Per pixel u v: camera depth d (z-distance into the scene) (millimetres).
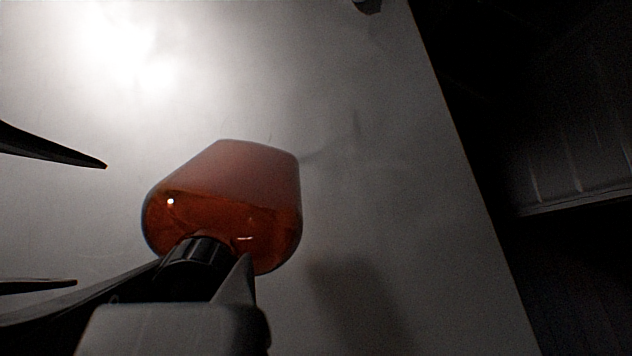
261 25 479
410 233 403
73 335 85
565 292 1203
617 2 782
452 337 372
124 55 462
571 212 1283
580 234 1260
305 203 410
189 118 438
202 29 476
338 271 389
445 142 436
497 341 372
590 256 1239
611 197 808
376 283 387
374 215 408
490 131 1294
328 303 380
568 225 1269
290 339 369
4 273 382
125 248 392
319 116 442
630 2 728
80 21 475
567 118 911
